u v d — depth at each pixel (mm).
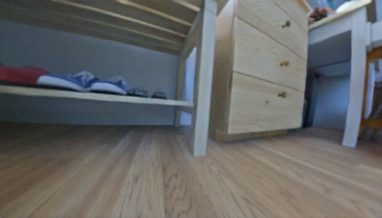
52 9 302
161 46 547
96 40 490
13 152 190
